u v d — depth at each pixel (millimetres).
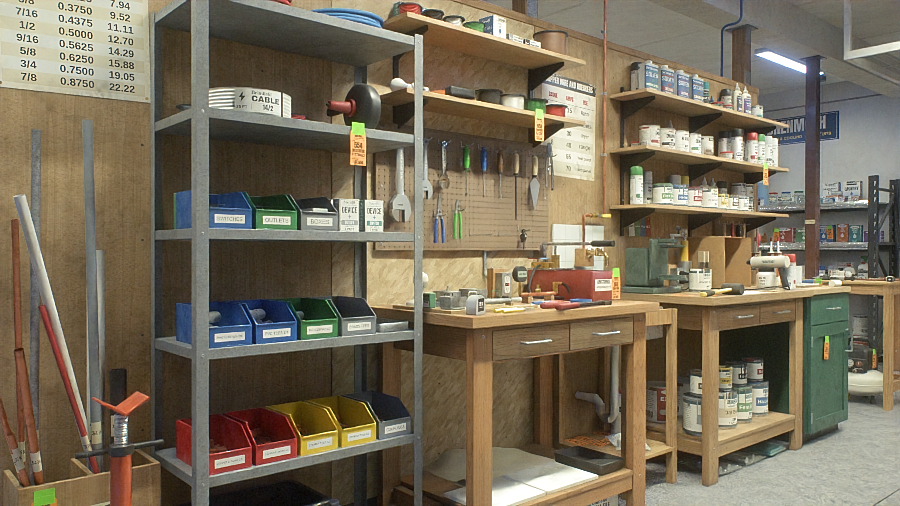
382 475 2775
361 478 2773
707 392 3374
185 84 2325
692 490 3316
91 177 1964
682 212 4106
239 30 2299
